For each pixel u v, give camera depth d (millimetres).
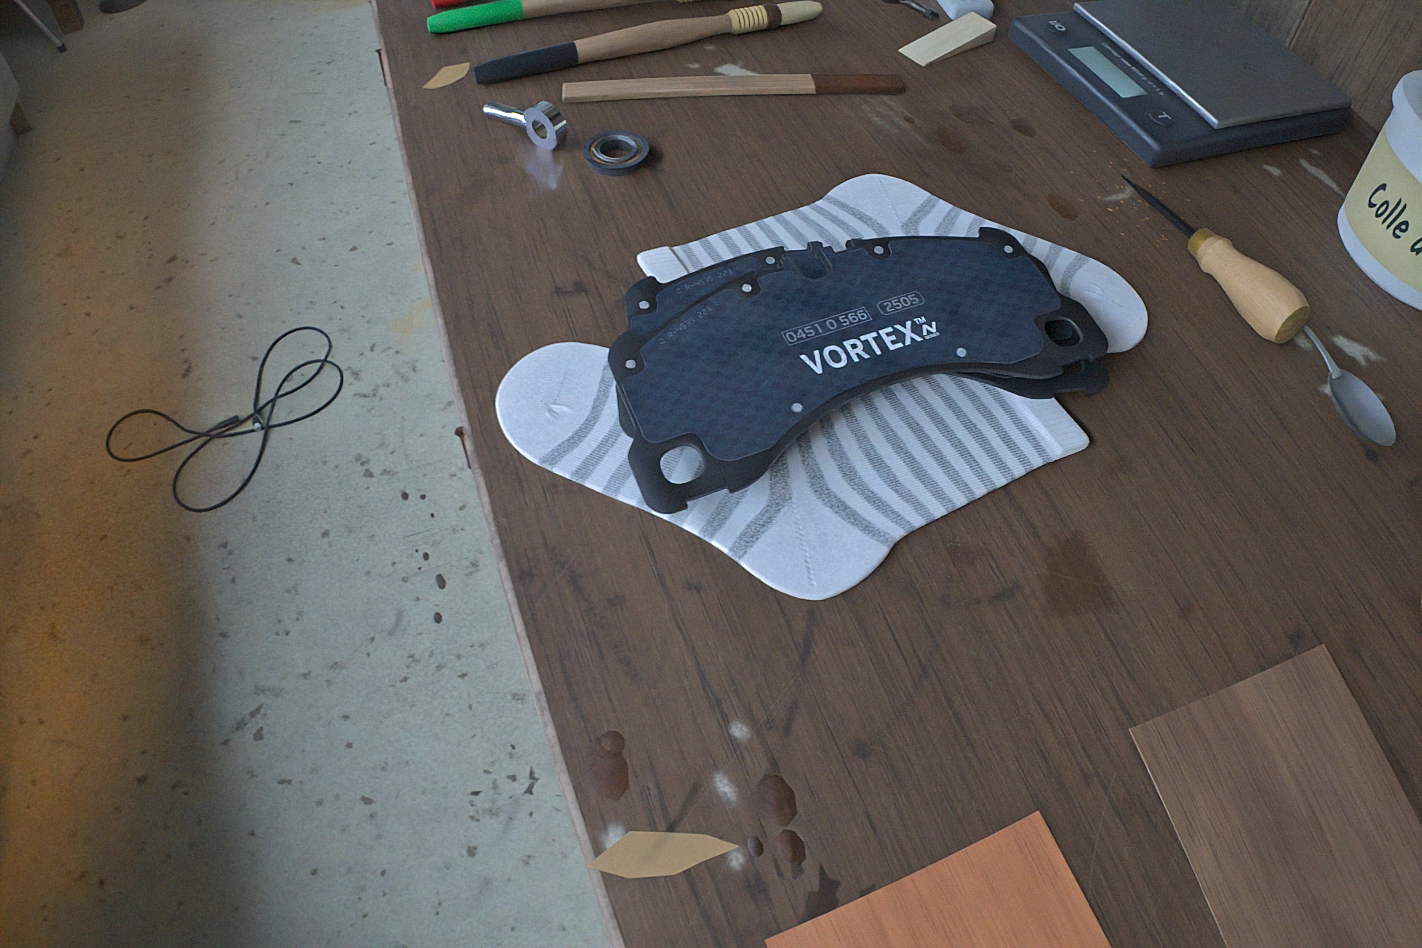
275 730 1159
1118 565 327
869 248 382
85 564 1291
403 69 510
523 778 1140
